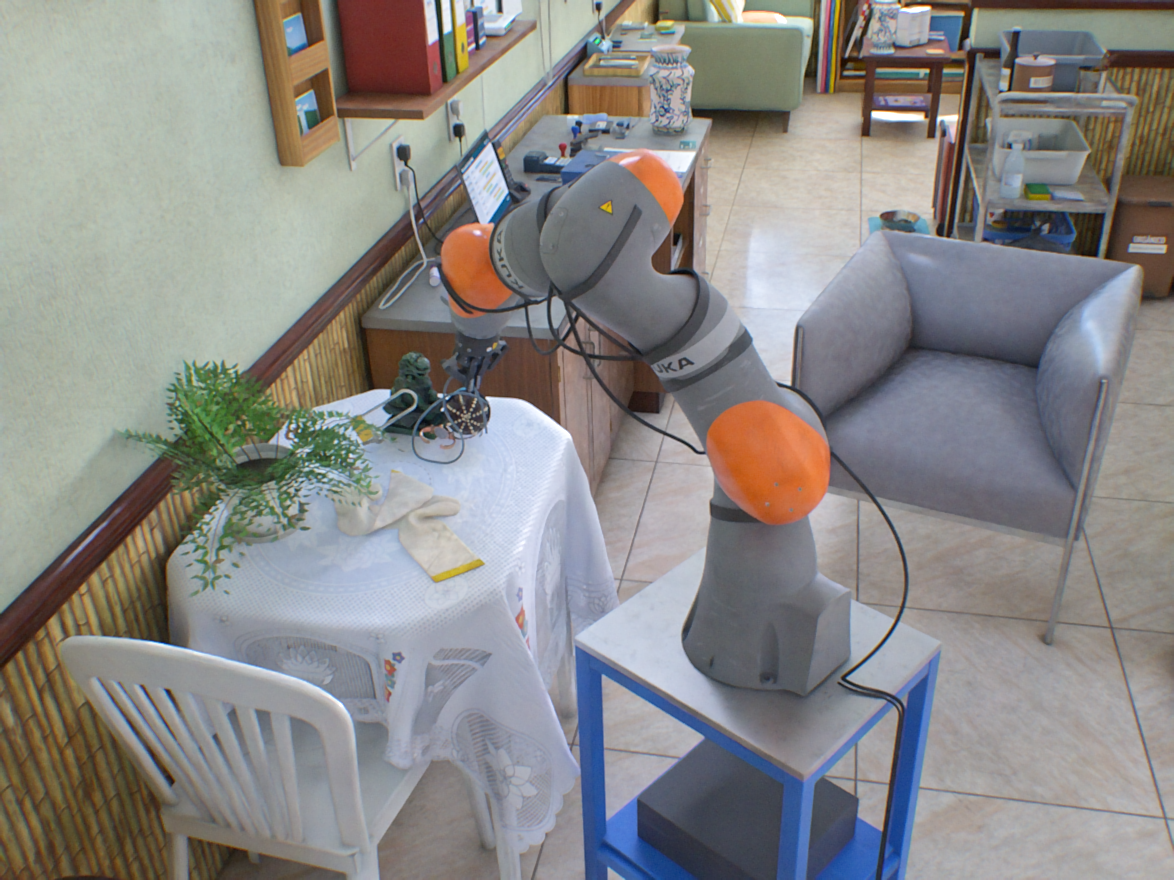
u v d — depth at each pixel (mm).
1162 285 4466
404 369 2197
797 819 1678
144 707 1618
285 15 2241
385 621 1771
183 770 1714
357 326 2716
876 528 3213
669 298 1507
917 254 3103
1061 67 4002
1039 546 3122
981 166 4427
